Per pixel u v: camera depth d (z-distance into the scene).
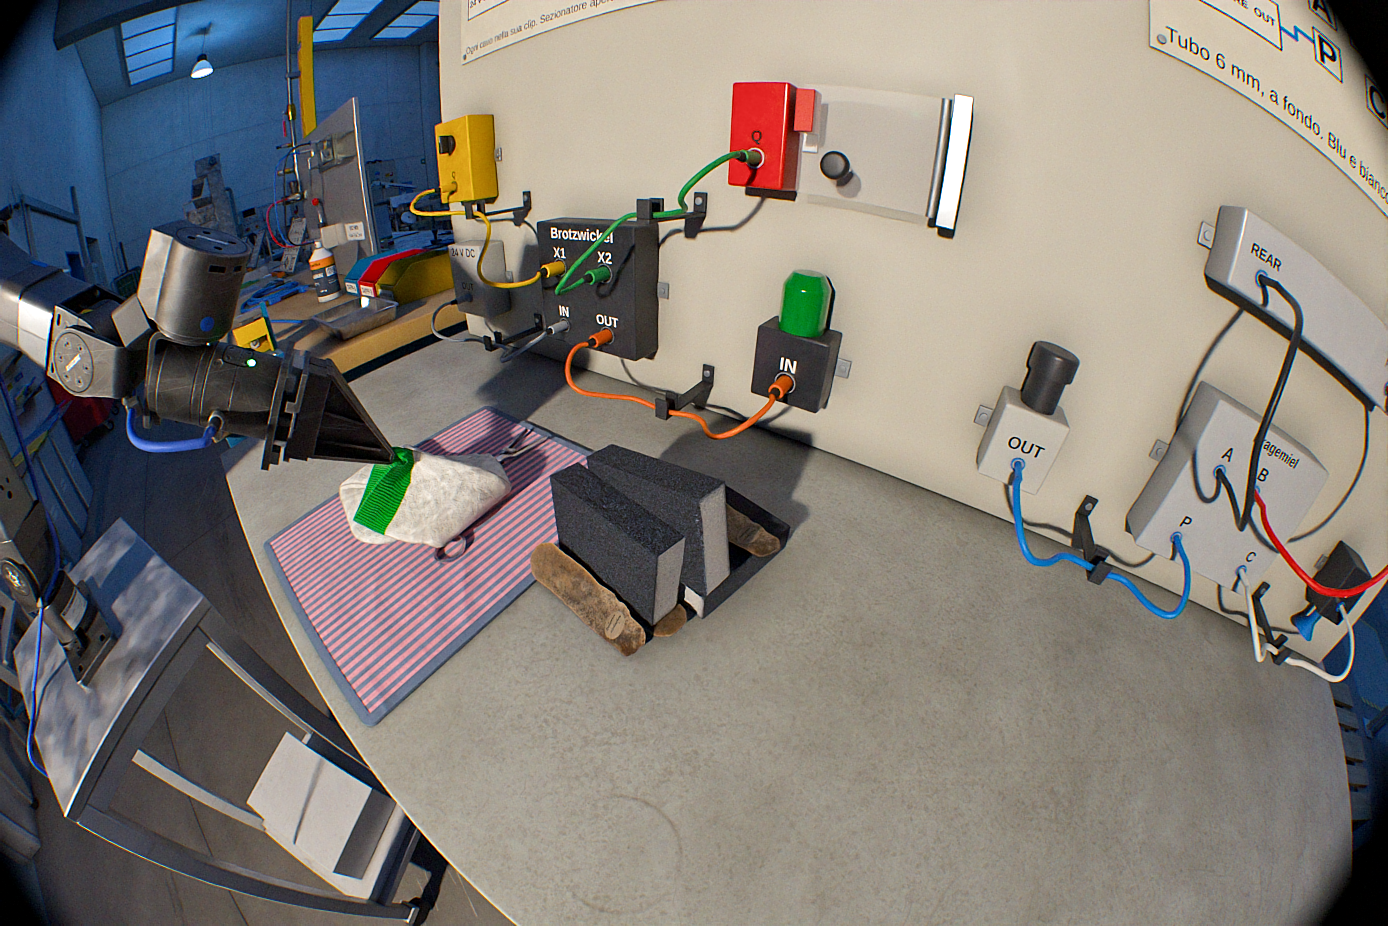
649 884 0.163
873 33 0.235
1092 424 0.289
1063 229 0.238
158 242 0.127
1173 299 0.201
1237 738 0.140
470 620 0.284
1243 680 0.177
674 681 0.261
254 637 1.008
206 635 0.265
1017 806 0.174
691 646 0.283
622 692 0.254
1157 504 0.245
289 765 0.522
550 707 0.242
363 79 7.915
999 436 0.310
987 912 0.127
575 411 0.522
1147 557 0.292
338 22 5.306
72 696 0.120
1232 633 0.222
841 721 0.237
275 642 1.016
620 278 0.445
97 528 1.162
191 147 4.900
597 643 0.282
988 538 0.362
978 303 0.308
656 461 0.282
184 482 1.575
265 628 1.046
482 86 0.448
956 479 0.393
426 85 9.316
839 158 0.263
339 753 0.647
